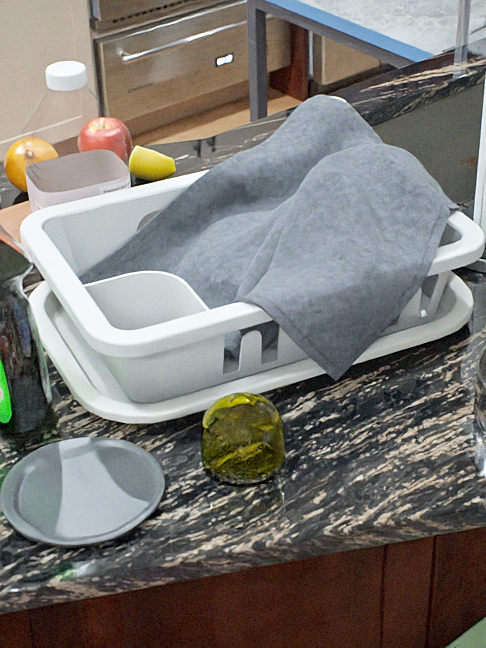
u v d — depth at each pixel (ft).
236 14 13.290
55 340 4.694
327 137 5.290
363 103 6.720
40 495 4.068
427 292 4.938
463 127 7.211
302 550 3.929
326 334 4.372
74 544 3.851
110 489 4.084
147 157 5.908
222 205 5.167
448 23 9.596
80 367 4.553
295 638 5.420
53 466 4.190
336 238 4.525
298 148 5.255
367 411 4.437
